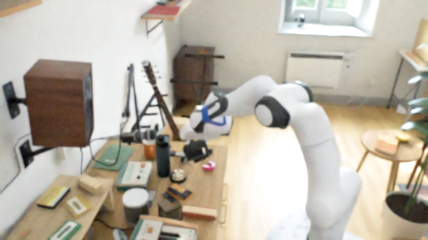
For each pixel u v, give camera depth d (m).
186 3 2.981
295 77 3.976
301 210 1.486
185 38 4.031
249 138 3.422
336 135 3.498
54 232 1.174
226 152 1.914
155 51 2.999
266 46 3.960
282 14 3.993
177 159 1.848
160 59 3.187
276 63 4.038
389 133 2.584
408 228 2.108
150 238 1.295
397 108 3.944
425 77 1.855
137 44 2.505
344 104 4.113
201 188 1.645
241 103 1.198
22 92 1.254
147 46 2.754
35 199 1.377
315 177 1.028
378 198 2.680
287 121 1.030
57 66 1.159
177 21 3.814
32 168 1.344
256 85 1.132
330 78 3.934
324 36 3.820
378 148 2.367
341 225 1.098
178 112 3.879
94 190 1.337
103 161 1.802
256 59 4.045
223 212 2.522
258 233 2.353
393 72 3.924
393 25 3.694
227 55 4.064
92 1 1.757
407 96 4.033
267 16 3.807
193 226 1.365
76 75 1.113
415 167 2.648
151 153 1.781
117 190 1.613
